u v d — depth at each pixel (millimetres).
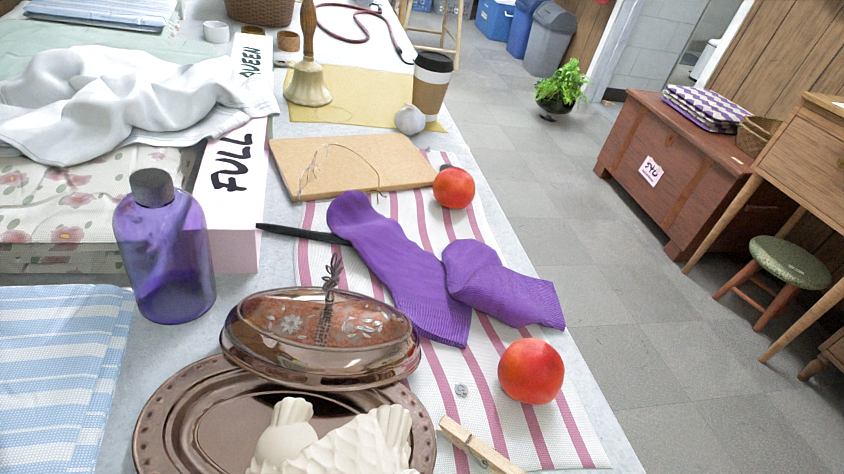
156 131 511
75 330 320
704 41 5567
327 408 352
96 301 341
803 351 1662
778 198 1787
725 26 5420
